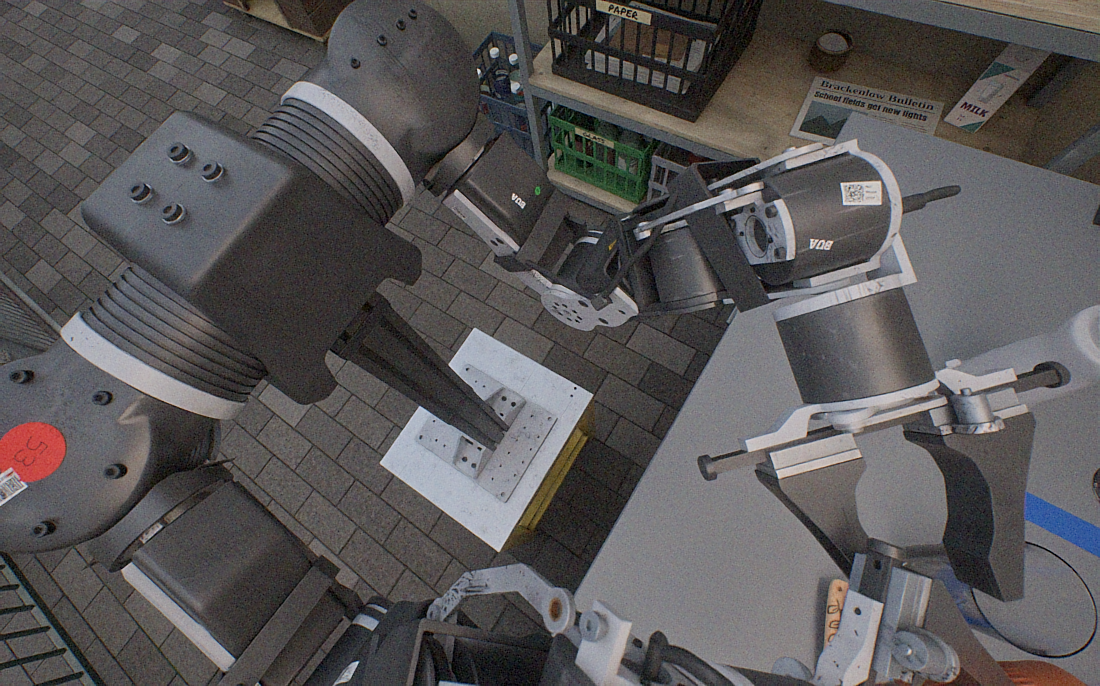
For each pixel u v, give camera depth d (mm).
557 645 145
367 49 290
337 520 1414
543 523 1319
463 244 1713
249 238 237
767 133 1118
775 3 1188
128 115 2312
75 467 234
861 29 1130
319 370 331
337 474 1466
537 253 381
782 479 216
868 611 179
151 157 260
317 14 2110
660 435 1357
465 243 1713
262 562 264
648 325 1491
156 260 232
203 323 257
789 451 220
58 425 235
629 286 346
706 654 511
